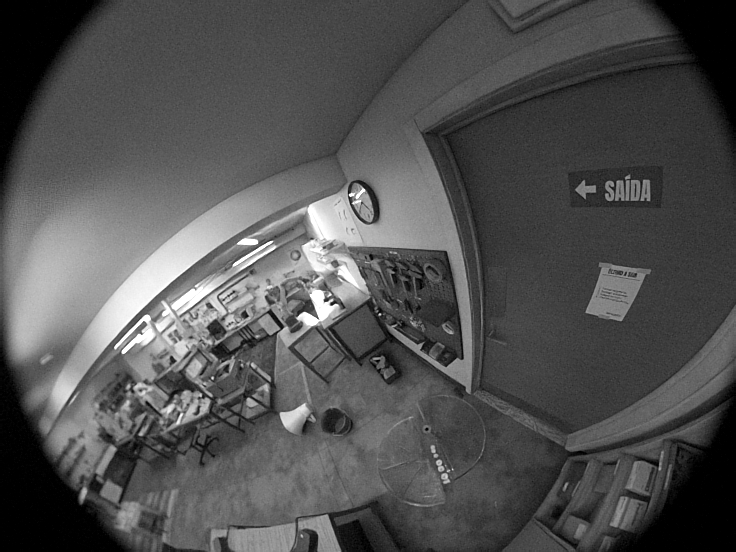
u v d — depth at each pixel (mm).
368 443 934
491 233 507
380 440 942
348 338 1878
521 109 196
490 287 619
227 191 552
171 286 504
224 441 842
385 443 901
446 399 1107
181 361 874
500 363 735
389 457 759
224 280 2956
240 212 666
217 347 2967
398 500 373
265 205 737
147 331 1426
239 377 1303
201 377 1100
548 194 268
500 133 287
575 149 145
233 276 3414
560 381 354
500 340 678
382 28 125
